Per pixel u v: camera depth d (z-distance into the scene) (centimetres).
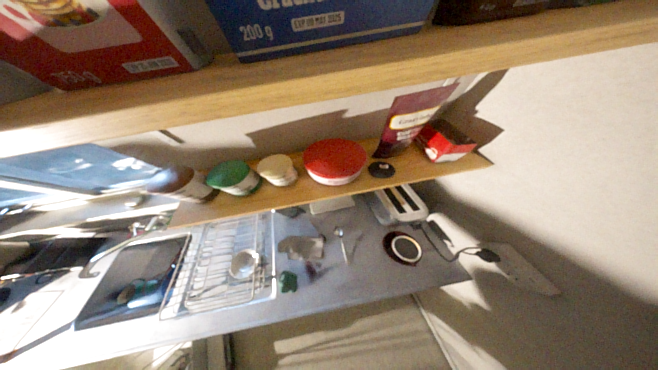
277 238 66.4
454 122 39.6
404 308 100.4
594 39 9.0
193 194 31.1
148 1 9.6
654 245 19.4
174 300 54.9
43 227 59.2
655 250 19.4
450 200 48.8
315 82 8.2
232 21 10.1
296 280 54.9
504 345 46.1
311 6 10.4
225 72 11.1
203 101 8.0
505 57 9.0
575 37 8.6
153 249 82.5
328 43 12.6
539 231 29.9
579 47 9.3
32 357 48.6
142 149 33.2
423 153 38.0
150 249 81.2
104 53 10.9
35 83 13.9
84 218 60.1
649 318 21.3
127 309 64.9
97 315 58.7
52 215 63.2
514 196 32.1
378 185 33.1
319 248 61.4
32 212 64.5
